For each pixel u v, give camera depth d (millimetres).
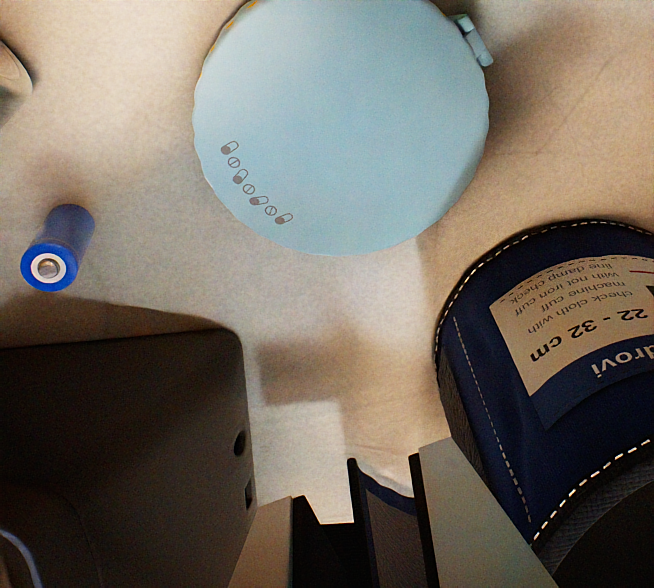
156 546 323
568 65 342
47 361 336
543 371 285
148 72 319
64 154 323
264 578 138
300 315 357
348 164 303
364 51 294
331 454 378
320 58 292
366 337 364
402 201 314
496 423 291
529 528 254
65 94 317
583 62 343
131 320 346
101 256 337
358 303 359
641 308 296
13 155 320
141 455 312
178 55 319
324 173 303
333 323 360
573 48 341
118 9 311
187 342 345
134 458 310
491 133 346
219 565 352
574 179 357
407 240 354
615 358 274
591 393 266
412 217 318
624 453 242
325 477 381
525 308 316
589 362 277
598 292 308
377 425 377
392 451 383
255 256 346
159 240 338
